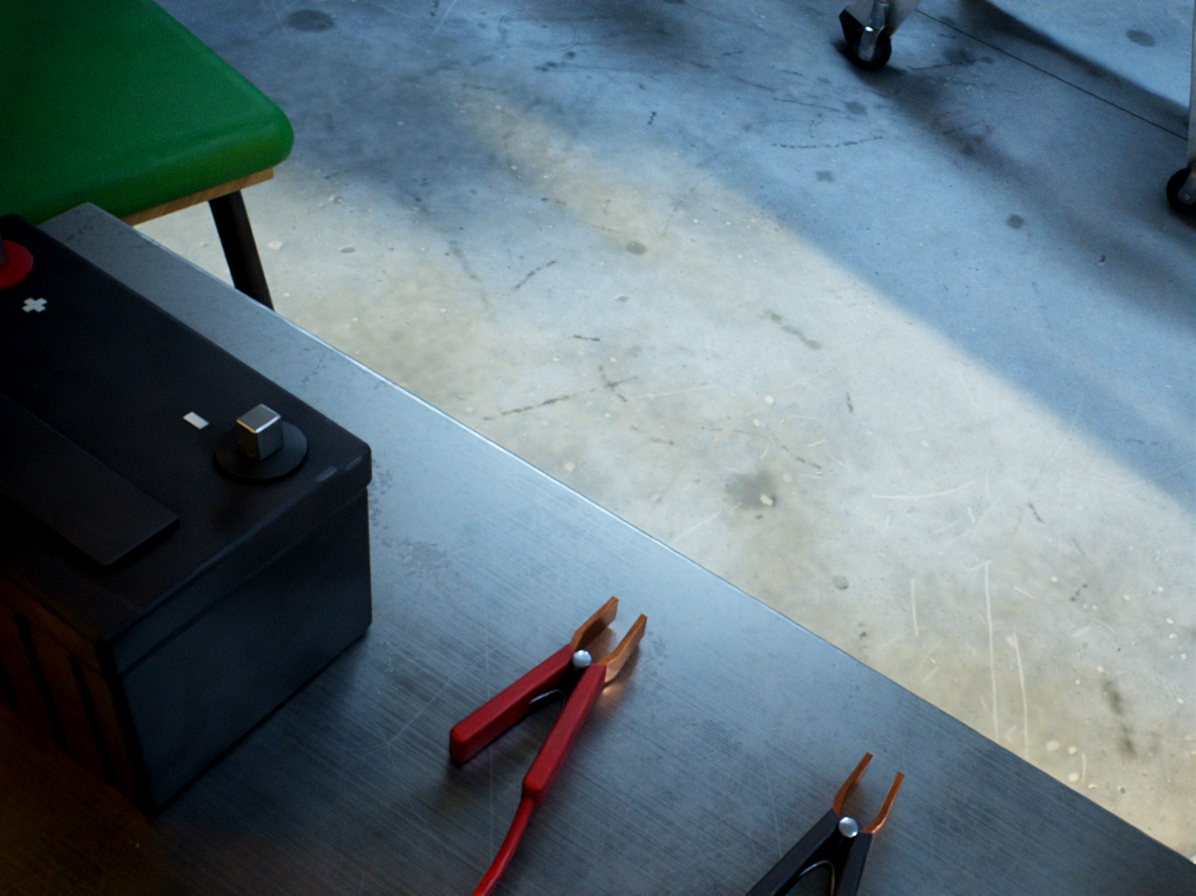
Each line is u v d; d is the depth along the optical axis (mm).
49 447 349
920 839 432
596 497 1414
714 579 488
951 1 2490
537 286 1633
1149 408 1753
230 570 348
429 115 1833
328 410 502
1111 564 1528
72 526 333
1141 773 1329
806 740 448
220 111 797
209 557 340
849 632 1366
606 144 1886
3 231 404
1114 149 2234
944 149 2100
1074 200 2085
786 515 1461
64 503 338
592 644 455
